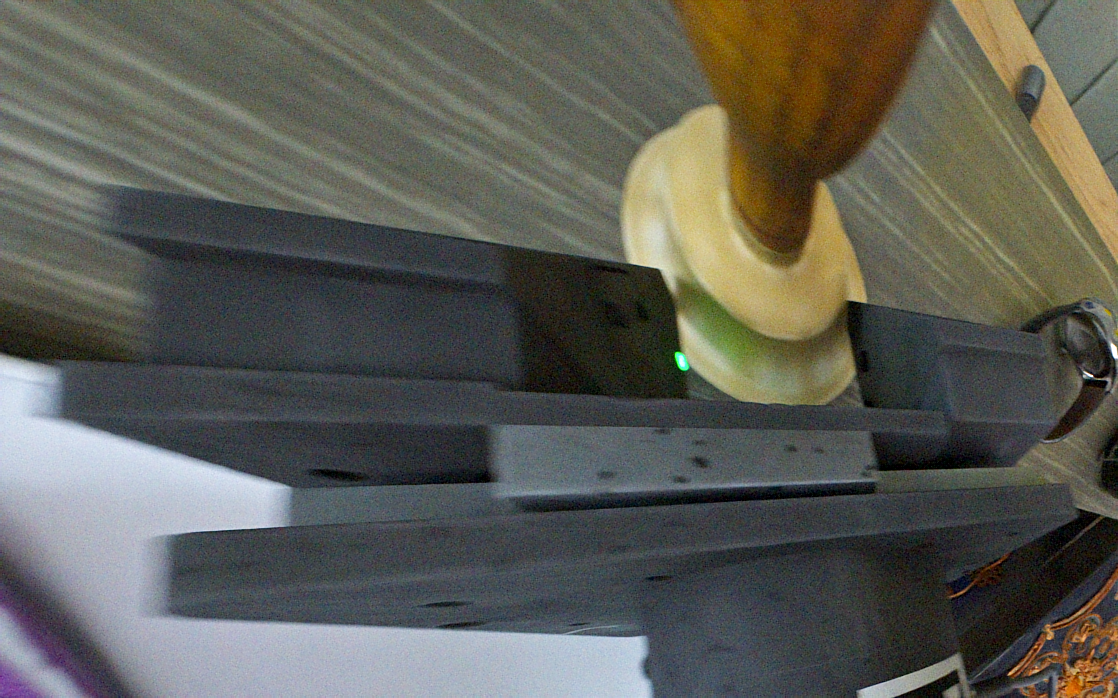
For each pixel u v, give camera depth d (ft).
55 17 0.209
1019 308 0.566
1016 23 1.154
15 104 0.214
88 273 0.243
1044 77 1.177
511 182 0.304
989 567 0.641
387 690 0.398
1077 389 0.695
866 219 0.427
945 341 0.189
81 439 0.257
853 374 0.485
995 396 0.203
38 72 0.213
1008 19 1.141
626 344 0.213
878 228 0.436
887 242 0.446
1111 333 0.510
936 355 0.196
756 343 0.336
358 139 0.266
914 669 0.170
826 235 0.286
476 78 0.276
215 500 0.294
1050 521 0.201
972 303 0.528
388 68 0.260
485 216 0.305
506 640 0.429
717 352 0.379
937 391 0.204
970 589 0.633
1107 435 0.793
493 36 0.272
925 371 0.213
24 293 0.237
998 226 0.498
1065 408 0.702
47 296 0.241
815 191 0.191
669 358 0.294
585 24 0.288
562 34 0.285
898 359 0.257
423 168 0.283
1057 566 0.568
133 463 0.270
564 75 0.293
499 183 0.301
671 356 0.300
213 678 0.335
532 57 0.283
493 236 0.311
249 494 0.300
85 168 0.229
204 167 0.246
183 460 0.279
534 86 0.289
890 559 0.176
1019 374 0.214
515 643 0.434
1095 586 0.536
